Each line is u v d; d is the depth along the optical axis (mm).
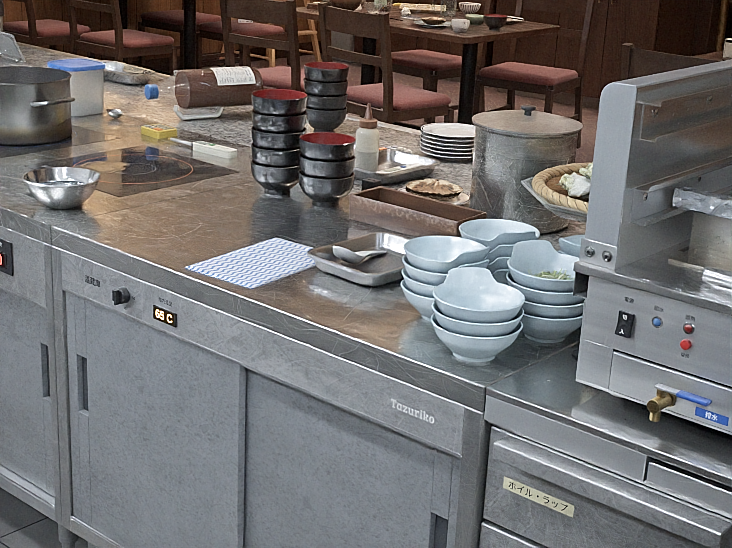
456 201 2513
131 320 2155
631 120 1491
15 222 2330
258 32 7503
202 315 2010
